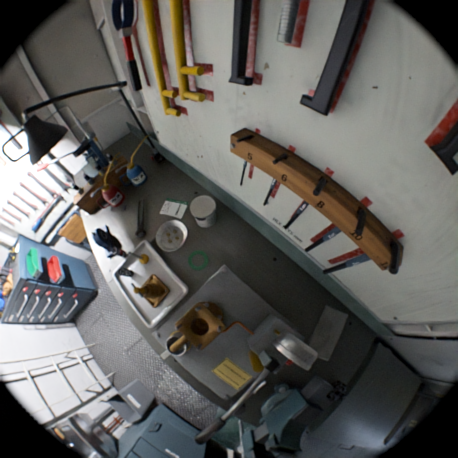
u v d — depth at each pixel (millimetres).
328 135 148
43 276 560
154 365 915
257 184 339
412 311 155
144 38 155
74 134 602
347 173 163
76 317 1003
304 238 346
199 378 320
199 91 231
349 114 109
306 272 493
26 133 107
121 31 114
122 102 690
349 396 229
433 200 75
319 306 436
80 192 496
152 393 757
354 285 296
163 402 717
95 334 964
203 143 369
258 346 307
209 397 292
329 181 185
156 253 494
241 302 442
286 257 520
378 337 369
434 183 66
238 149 240
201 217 484
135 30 135
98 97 565
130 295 437
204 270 498
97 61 367
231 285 466
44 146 154
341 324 394
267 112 186
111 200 559
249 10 58
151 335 387
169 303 440
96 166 507
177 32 110
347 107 105
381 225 154
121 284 446
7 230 371
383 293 220
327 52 71
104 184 525
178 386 833
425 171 71
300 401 219
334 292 431
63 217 823
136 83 267
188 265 505
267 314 423
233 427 375
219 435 339
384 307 235
